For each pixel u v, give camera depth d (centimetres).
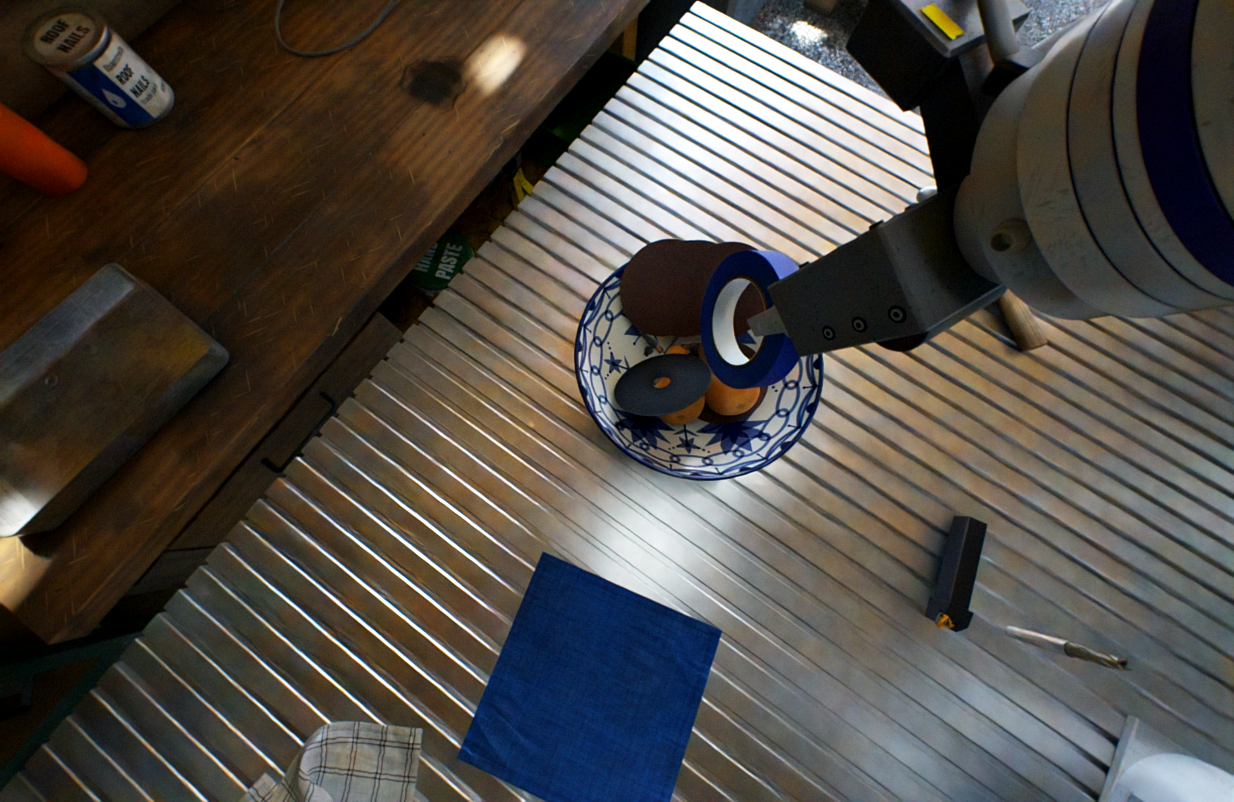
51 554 48.0
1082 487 56.6
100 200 58.9
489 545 54.0
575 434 58.7
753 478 56.4
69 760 48.6
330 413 62.7
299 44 65.9
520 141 65.6
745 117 70.4
